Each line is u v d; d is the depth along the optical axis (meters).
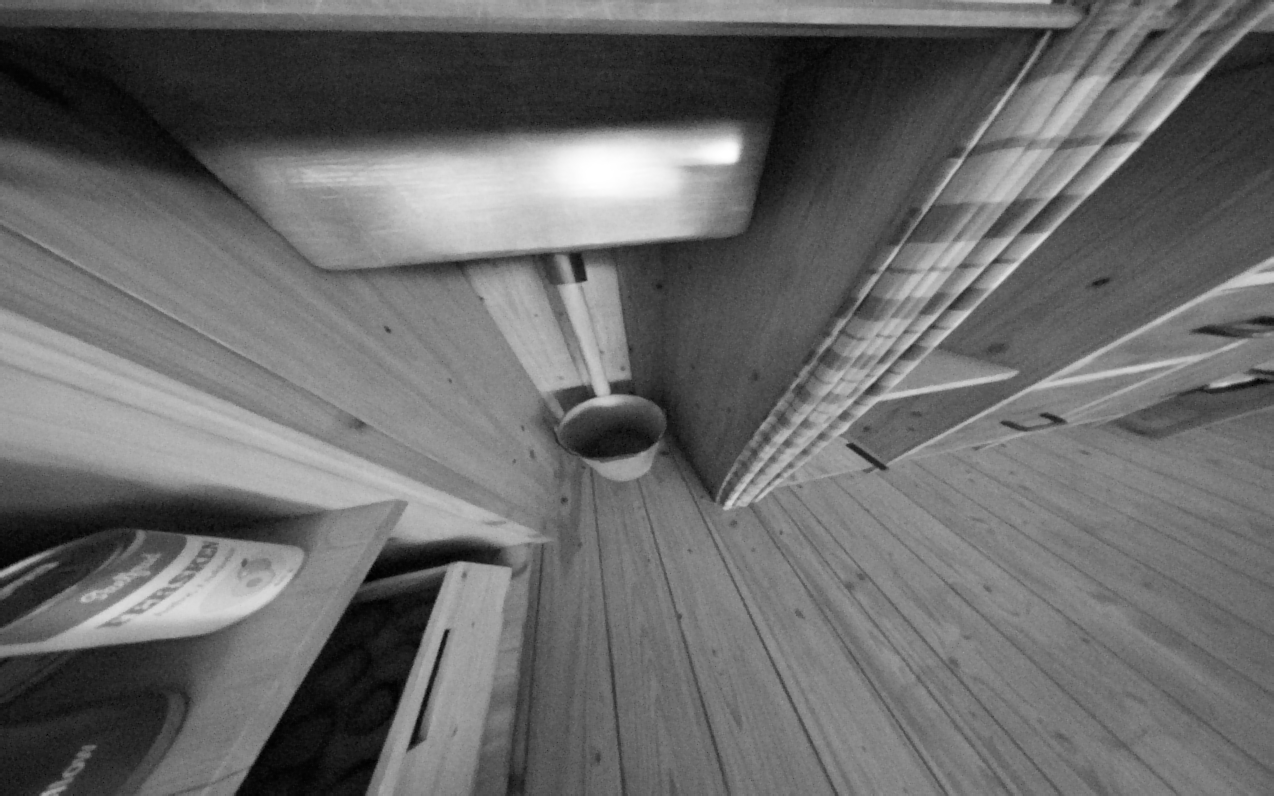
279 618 0.191
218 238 0.160
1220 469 0.639
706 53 0.127
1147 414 0.813
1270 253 0.233
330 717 0.347
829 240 0.187
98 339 0.113
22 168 0.106
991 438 0.627
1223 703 0.349
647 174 0.160
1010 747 0.332
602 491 0.705
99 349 0.112
